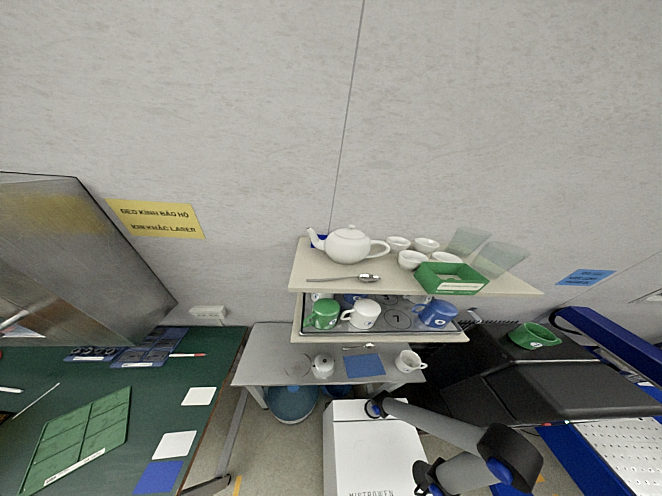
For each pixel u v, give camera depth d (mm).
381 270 382
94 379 623
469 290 318
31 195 328
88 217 413
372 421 745
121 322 506
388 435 710
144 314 576
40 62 274
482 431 364
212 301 722
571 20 265
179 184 405
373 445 682
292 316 828
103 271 452
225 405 1101
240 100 312
